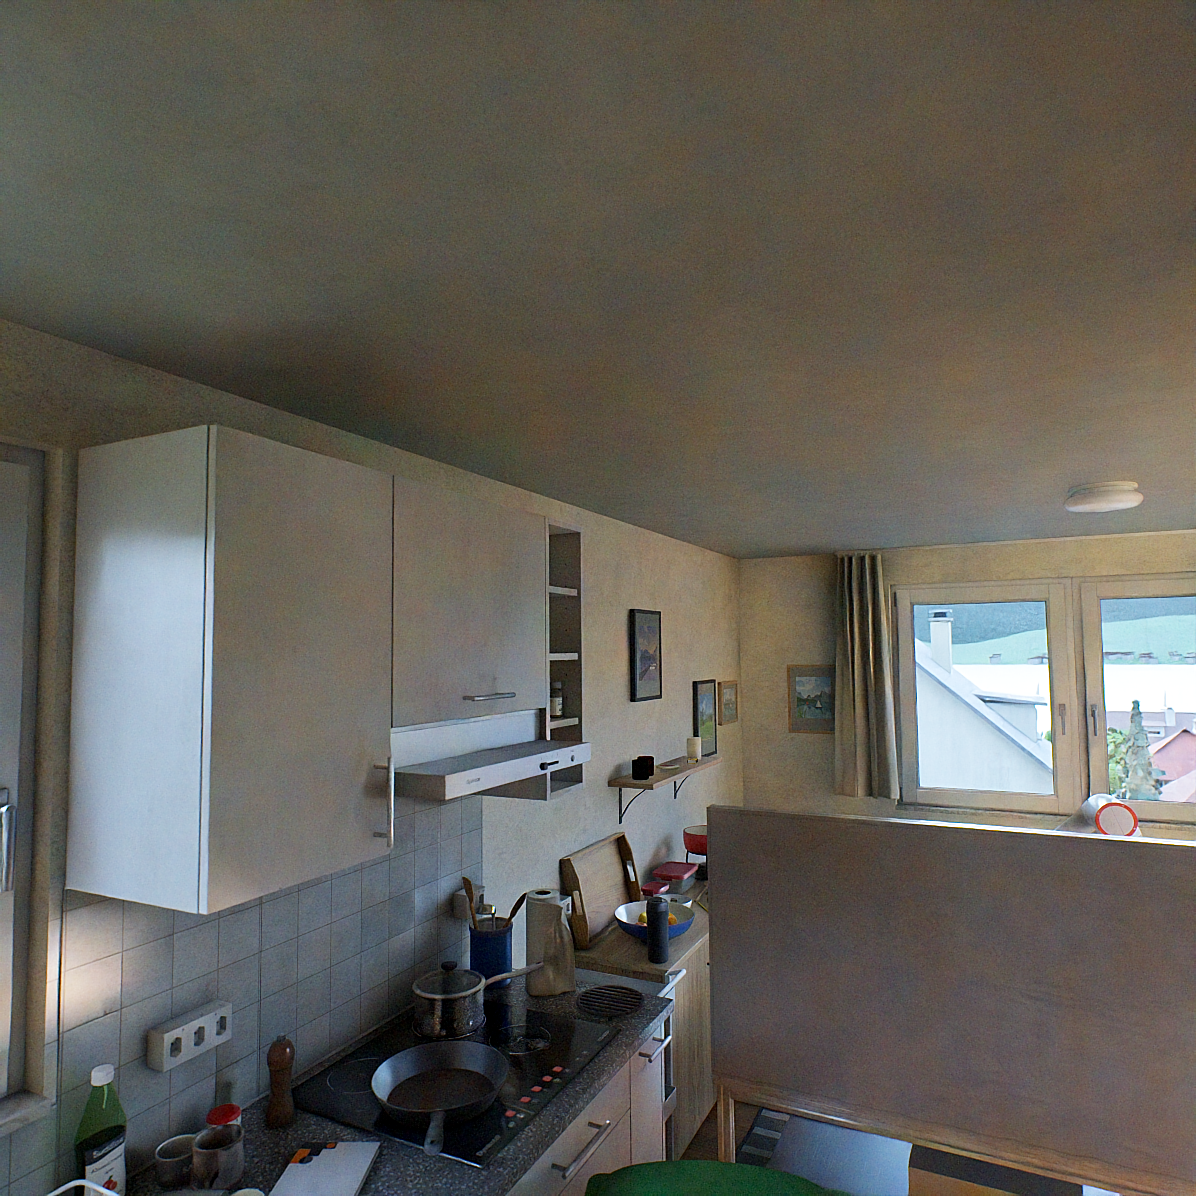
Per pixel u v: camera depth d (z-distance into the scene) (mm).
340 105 817
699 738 3869
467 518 1850
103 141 871
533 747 1967
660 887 3380
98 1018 1414
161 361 1524
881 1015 1969
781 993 2082
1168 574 4045
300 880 1379
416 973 2165
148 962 1499
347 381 1646
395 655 1614
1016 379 1676
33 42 729
